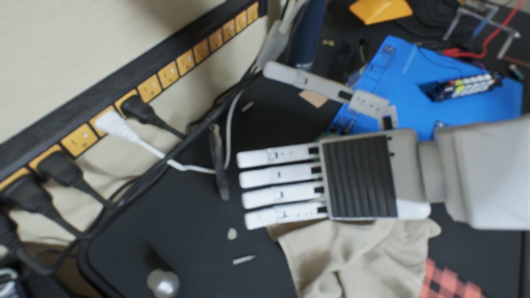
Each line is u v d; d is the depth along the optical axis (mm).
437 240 400
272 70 241
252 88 570
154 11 335
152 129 438
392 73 620
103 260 360
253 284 353
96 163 372
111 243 374
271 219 264
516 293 363
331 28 723
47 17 243
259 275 360
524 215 157
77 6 259
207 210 409
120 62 329
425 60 655
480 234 409
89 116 285
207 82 508
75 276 449
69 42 269
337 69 623
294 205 270
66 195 354
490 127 165
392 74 619
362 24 743
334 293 341
